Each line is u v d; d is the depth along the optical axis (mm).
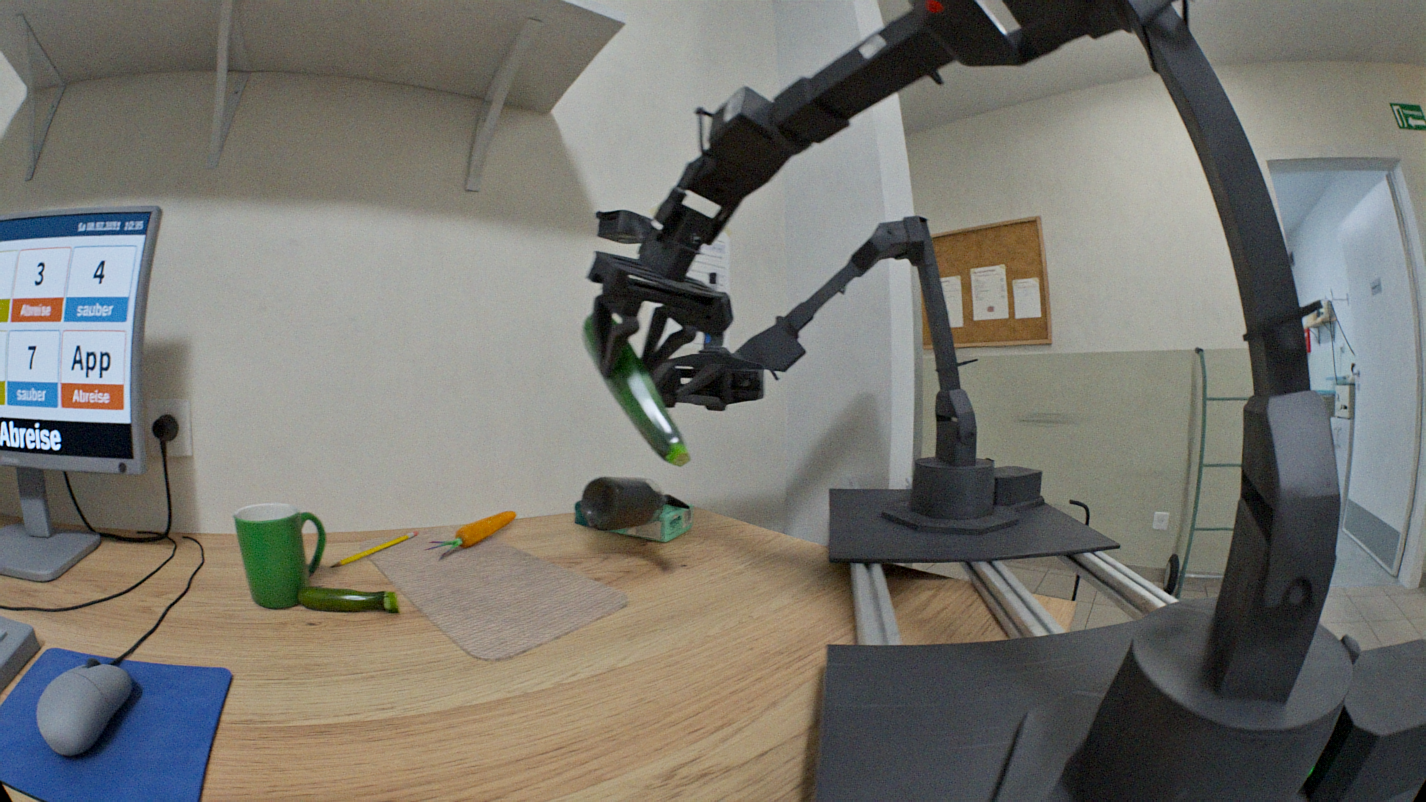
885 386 950
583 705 272
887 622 342
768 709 275
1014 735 170
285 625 271
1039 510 598
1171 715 79
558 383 796
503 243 728
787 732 248
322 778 133
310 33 381
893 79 251
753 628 401
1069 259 1915
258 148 436
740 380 616
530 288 762
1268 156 917
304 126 483
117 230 209
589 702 276
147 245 248
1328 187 1153
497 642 338
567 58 602
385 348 606
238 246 437
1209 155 98
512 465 739
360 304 578
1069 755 133
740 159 345
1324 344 1668
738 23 1089
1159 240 1512
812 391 1105
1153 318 1572
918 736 190
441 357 665
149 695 97
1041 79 1744
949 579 478
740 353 662
